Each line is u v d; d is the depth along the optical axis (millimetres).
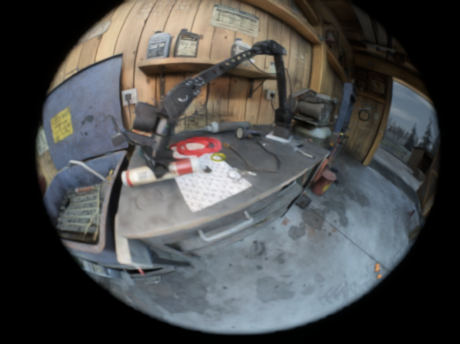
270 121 1021
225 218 265
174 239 208
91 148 268
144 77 364
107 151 343
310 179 728
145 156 231
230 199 261
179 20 216
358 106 1942
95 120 246
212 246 600
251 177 341
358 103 1905
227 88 655
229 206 242
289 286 312
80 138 200
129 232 122
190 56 329
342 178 1600
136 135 190
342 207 1027
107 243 70
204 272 460
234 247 715
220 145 495
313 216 986
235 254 652
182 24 248
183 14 187
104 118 280
